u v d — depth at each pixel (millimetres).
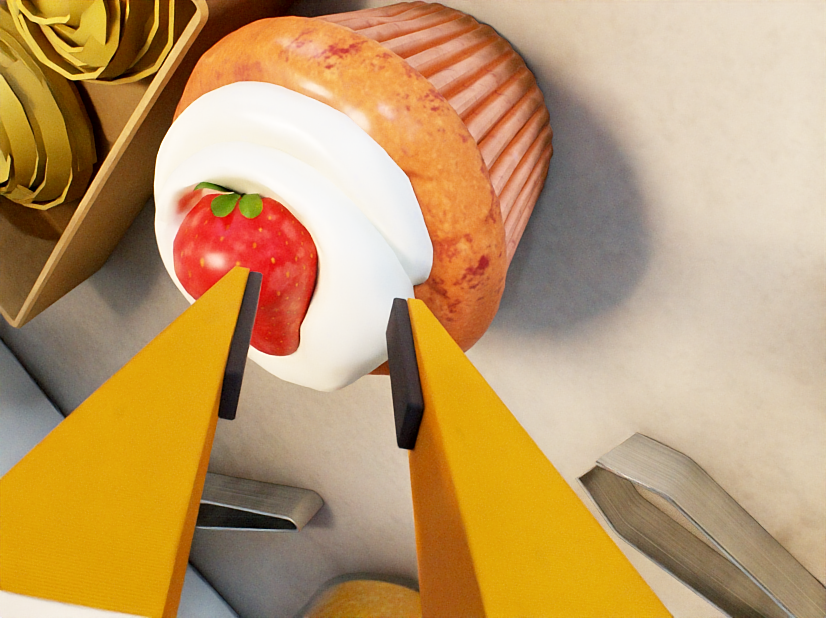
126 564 64
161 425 84
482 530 79
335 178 151
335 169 149
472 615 71
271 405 312
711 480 222
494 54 181
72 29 217
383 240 154
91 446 78
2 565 60
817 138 163
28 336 392
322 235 151
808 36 153
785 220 176
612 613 71
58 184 273
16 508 67
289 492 331
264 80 158
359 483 309
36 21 223
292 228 154
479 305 167
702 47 166
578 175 197
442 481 91
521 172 178
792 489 210
